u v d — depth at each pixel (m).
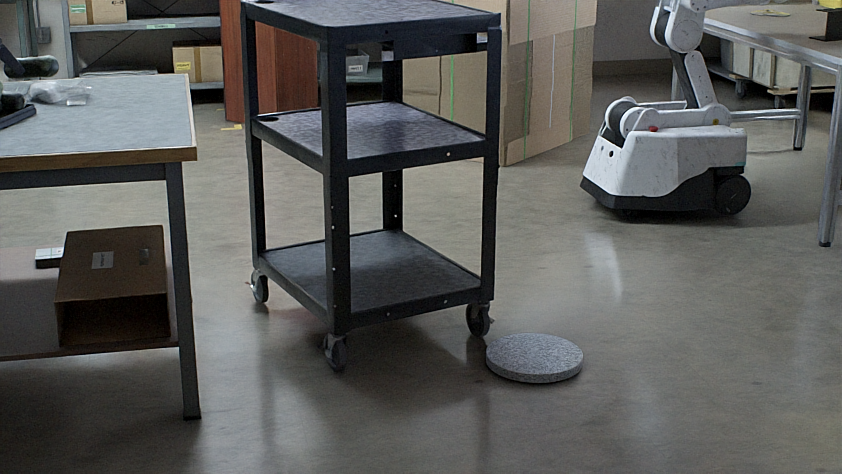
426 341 3.650
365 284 3.598
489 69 3.338
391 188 4.079
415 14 3.314
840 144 4.369
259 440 3.041
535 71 5.677
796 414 3.172
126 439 3.043
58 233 4.670
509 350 3.501
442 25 3.220
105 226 4.756
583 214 4.905
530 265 4.310
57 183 2.867
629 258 4.382
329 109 3.117
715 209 4.853
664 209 4.756
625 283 4.131
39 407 3.215
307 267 3.741
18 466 2.906
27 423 3.125
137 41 7.155
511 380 3.383
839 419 3.142
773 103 7.036
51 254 3.641
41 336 3.103
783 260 4.358
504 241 4.571
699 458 2.946
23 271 3.580
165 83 3.622
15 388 3.328
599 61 7.859
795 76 6.646
